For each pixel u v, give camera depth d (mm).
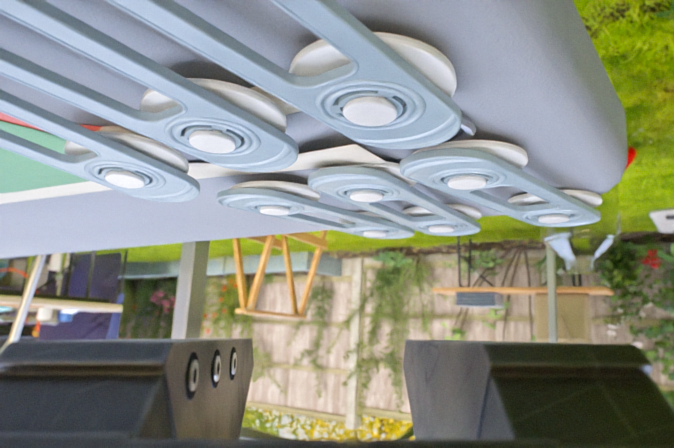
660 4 1287
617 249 3952
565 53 153
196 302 804
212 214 350
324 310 5574
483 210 301
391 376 4977
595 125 191
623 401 78
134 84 166
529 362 82
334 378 5604
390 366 4975
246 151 177
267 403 6056
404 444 66
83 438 66
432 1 117
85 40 120
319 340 5821
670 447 71
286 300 6206
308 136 202
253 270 5727
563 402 78
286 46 139
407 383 166
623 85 1664
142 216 368
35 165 256
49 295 3106
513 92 157
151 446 65
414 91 133
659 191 2746
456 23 125
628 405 77
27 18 113
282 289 6277
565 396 79
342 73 129
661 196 2791
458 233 326
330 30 111
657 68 1564
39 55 150
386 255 4864
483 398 85
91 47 123
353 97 137
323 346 5770
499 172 195
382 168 217
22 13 112
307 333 5928
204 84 148
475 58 140
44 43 144
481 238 4122
